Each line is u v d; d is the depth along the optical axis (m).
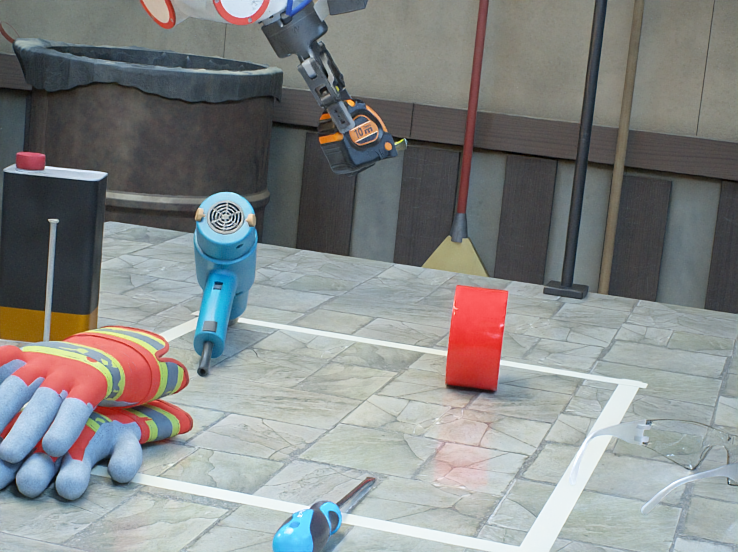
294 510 1.341
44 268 1.791
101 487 1.351
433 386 1.796
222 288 1.818
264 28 2.031
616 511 1.424
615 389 1.866
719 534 1.390
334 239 4.117
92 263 1.795
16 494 1.314
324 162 4.093
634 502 1.455
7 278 1.795
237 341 1.915
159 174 3.586
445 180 4.014
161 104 3.556
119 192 3.587
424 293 2.319
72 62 3.558
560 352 2.028
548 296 2.390
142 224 3.602
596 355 2.031
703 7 3.800
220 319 1.781
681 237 3.895
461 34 3.967
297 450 1.509
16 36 4.294
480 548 1.296
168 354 1.820
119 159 3.575
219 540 1.256
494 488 1.454
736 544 1.368
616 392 1.851
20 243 1.787
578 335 2.139
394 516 1.352
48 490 1.331
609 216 3.840
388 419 1.645
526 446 1.598
